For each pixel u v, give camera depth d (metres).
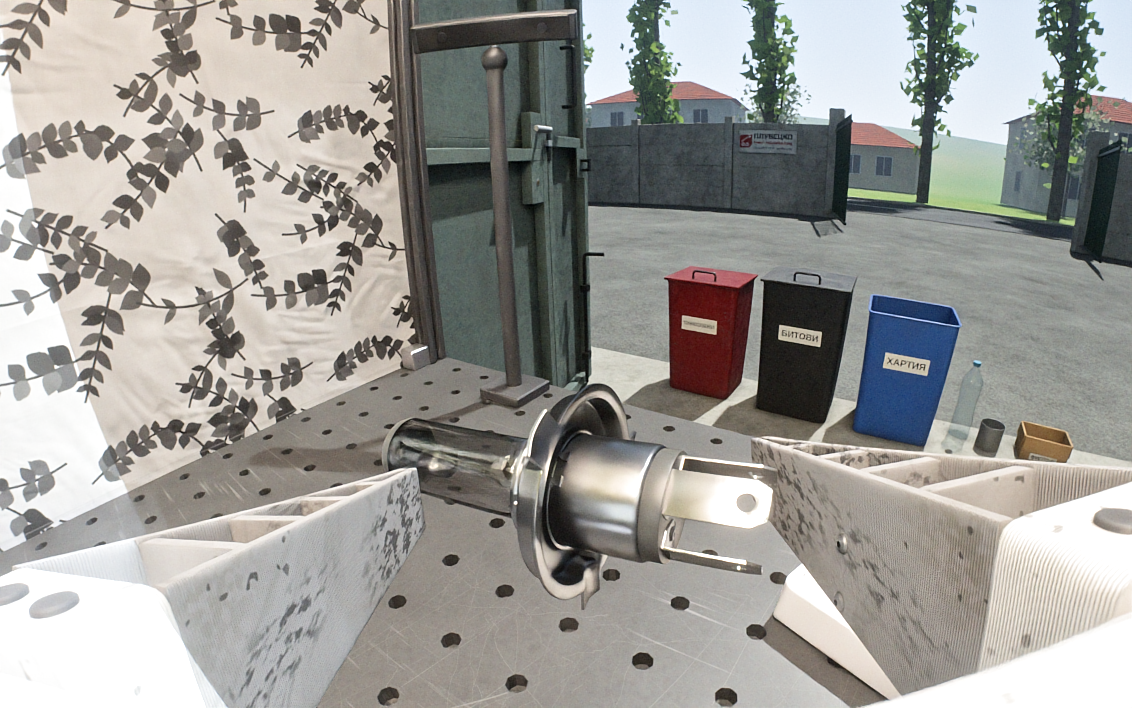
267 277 0.493
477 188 1.354
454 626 0.283
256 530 0.062
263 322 0.499
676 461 0.087
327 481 0.426
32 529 0.312
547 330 1.857
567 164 1.940
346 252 0.573
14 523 0.298
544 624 0.286
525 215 1.652
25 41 0.248
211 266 0.437
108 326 0.359
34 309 0.302
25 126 0.267
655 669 0.252
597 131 12.265
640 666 0.267
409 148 0.584
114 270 0.356
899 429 1.735
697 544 0.348
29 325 0.300
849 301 1.774
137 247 0.370
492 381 0.600
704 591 0.305
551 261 1.802
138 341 0.386
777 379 1.971
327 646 0.059
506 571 0.329
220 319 0.455
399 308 0.660
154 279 0.390
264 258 0.486
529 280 1.738
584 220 2.088
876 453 0.072
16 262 0.283
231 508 0.381
